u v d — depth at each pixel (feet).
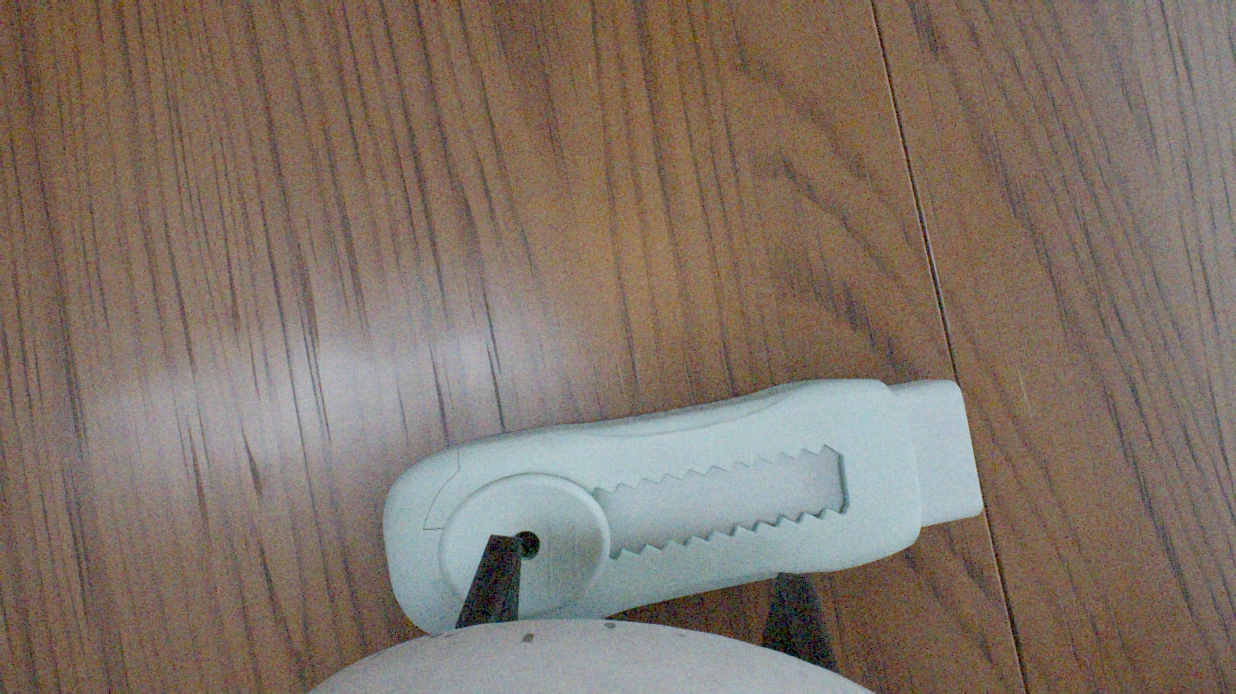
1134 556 0.452
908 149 0.453
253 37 0.413
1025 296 0.455
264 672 0.393
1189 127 0.474
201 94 0.408
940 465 0.383
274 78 0.413
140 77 0.405
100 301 0.396
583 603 0.349
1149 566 0.452
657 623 0.417
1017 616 0.441
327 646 0.397
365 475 0.405
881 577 0.433
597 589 0.350
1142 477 0.455
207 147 0.407
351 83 0.418
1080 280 0.459
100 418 0.392
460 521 0.328
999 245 0.455
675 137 0.437
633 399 0.424
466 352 0.415
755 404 0.371
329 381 0.406
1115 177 0.466
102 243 0.398
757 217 0.439
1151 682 0.448
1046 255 0.458
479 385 0.415
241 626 0.393
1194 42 0.479
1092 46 0.471
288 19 0.416
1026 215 0.458
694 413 0.370
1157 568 0.453
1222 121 0.477
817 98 0.448
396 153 0.418
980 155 0.457
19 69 0.399
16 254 0.393
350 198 0.414
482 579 0.267
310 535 0.400
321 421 0.404
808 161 0.445
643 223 0.431
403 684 0.176
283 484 0.400
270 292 0.406
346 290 0.410
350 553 0.402
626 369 0.425
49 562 0.385
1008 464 0.446
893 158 0.451
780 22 0.448
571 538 0.337
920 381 0.413
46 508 0.386
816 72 0.449
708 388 0.429
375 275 0.412
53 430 0.389
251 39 0.413
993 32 0.464
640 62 0.437
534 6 0.432
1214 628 0.454
